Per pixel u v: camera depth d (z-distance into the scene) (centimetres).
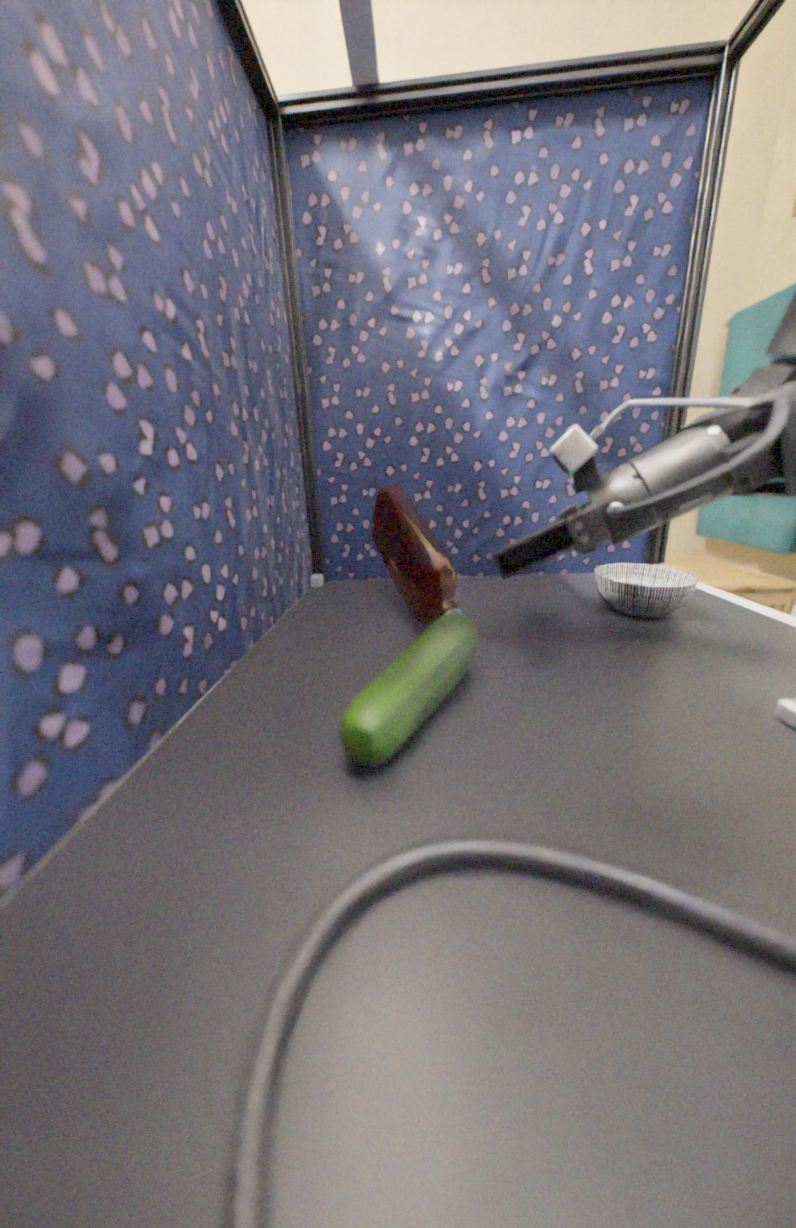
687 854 16.0
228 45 36.9
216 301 33.4
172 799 20.1
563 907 14.3
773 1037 10.8
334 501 59.7
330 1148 9.4
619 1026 11.2
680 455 26.0
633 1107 9.7
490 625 41.3
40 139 17.9
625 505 27.9
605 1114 9.7
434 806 18.9
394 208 49.0
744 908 14.0
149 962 13.2
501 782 20.2
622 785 19.6
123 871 16.4
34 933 14.3
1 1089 10.5
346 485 58.9
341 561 62.3
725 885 14.8
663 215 47.5
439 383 54.2
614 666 31.5
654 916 13.8
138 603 23.3
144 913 14.8
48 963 13.3
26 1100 10.3
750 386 25.0
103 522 20.9
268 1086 9.8
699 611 42.4
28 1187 9.0
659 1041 10.8
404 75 102.4
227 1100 10.2
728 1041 10.8
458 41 100.0
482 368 53.4
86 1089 10.5
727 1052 10.6
